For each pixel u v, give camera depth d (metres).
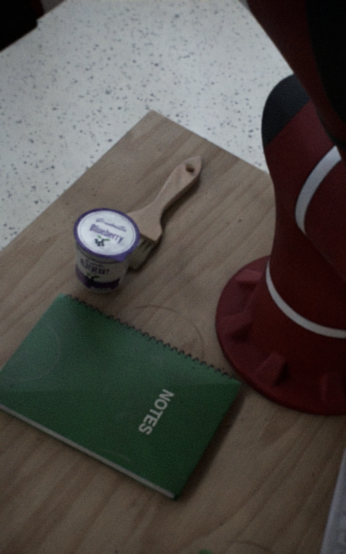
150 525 1.076
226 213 1.349
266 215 1.357
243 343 1.217
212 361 1.208
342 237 0.894
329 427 1.179
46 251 1.267
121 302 1.239
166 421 1.138
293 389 1.189
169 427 1.134
